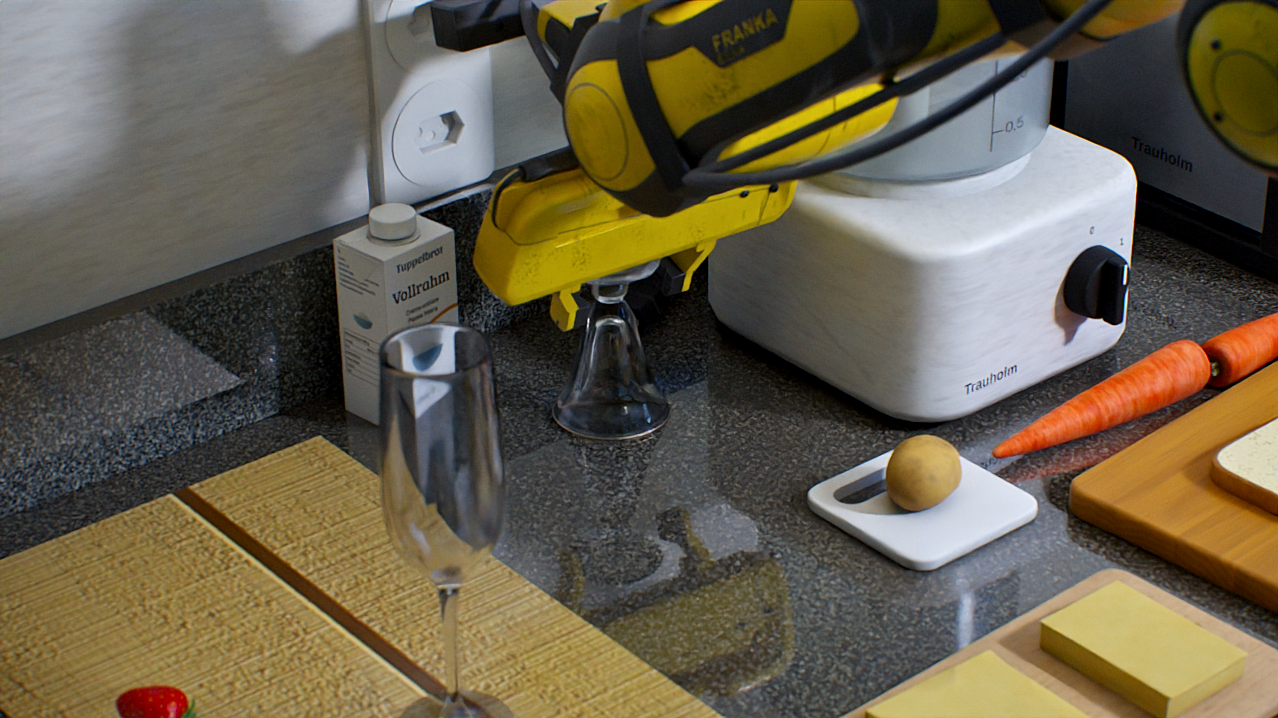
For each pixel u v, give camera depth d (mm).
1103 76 1822
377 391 1603
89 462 1551
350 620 1429
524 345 1702
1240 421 1572
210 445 1597
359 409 1622
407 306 1578
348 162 1618
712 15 1233
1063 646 1373
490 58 1649
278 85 1563
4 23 1432
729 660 1398
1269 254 1756
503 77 1671
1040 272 1589
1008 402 1631
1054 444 1577
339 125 1603
